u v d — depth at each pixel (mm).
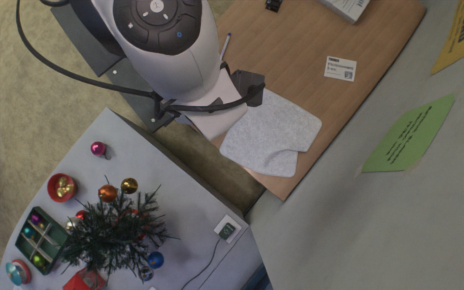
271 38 1124
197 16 259
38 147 1857
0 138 1863
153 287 1347
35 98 1883
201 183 1508
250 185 1835
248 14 1131
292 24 1128
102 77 1892
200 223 1375
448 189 325
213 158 1849
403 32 1126
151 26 253
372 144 694
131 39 254
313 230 634
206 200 1383
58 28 1921
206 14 266
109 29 298
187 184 1389
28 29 1924
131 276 1357
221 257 1363
